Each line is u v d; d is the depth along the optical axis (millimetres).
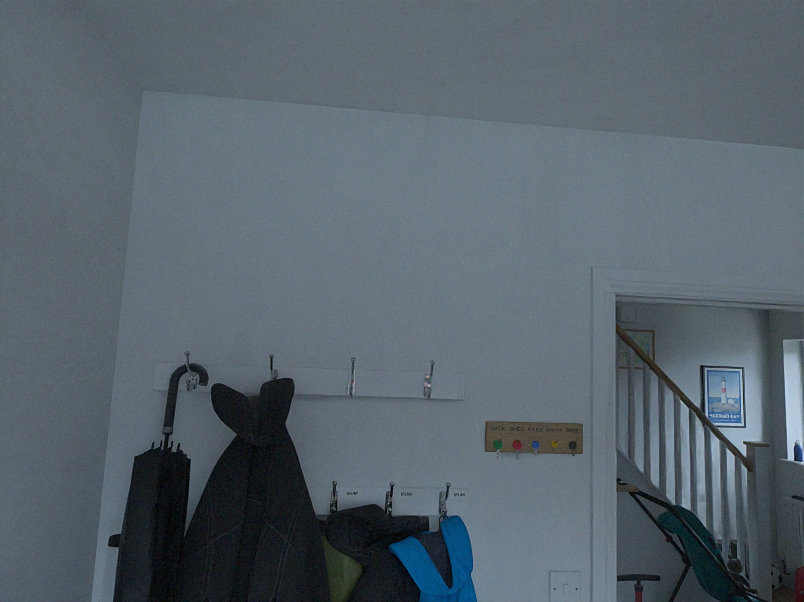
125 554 1084
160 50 1254
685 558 3494
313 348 1425
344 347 1435
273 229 1448
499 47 1189
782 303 1594
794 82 1284
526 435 1448
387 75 1325
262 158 1465
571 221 1547
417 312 1467
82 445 1216
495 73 1297
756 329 4887
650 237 1569
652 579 3055
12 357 944
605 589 1428
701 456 4697
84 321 1195
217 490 1204
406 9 1073
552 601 1415
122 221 1365
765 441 4779
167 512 1142
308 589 1152
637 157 1592
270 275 1433
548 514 1448
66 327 1120
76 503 1202
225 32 1174
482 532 1423
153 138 1438
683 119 1496
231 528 1160
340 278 1454
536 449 1441
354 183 1487
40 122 991
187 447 1363
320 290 1444
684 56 1196
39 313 1020
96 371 1265
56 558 1128
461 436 1444
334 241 1463
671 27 1096
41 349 1033
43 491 1065
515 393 1473
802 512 4361
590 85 1335
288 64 1293
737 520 3714
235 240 1433
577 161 1569
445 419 1444
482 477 1438
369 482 1404
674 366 4759
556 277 1523
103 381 1304
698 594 3598
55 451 1102
